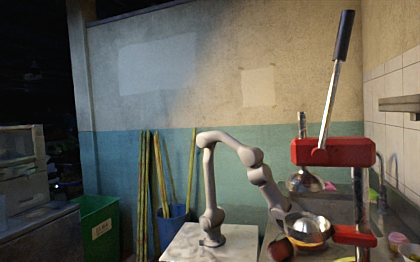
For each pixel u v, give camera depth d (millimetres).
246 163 824
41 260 1294
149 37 2025
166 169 2067
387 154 1130
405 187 954
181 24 1910
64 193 3815
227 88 1815
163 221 1730
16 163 1416
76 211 1510
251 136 1778
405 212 926
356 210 535
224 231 1071
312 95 1607
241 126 1799
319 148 498
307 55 1599
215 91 1851
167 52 1974
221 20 1790
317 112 1604
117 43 2148
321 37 1560
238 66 1771
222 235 1004
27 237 1232
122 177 2249
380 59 1179
